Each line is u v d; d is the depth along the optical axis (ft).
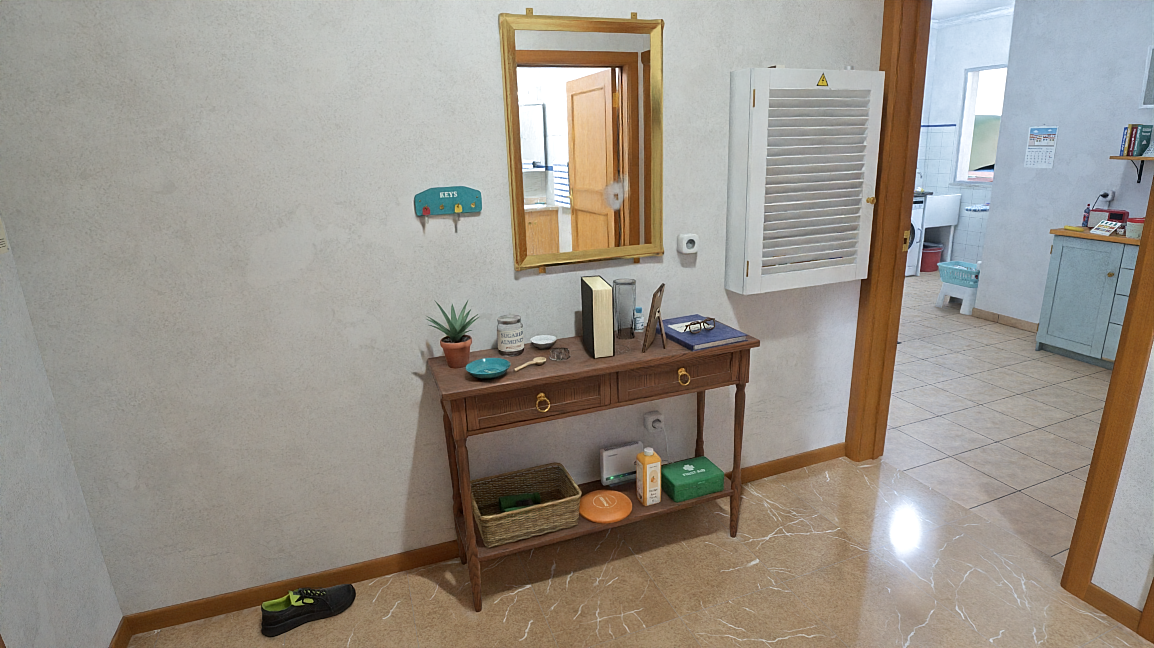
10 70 4.674
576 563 7.062
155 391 5.660
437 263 6.320
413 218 6.120
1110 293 11.618
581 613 6.286
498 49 5.998
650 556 7.133
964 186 20.797
